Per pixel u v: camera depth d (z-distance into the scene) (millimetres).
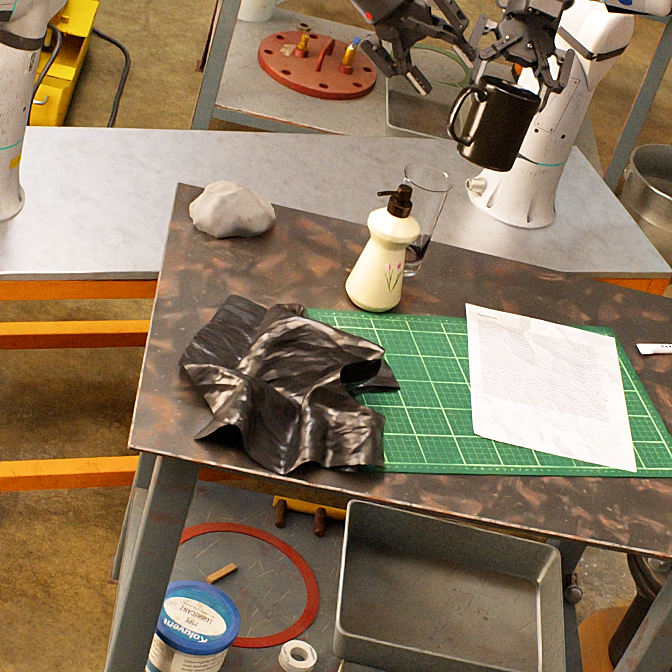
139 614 2003
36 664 2400
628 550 1871
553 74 2554
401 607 2398
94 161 2521
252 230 2146
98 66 3871
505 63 4492
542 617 2448
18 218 2347
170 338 1945
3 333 2775
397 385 1978
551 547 2492
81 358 2997
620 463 1986
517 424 1992
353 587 2404
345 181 2675
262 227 2147
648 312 2285
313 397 1839
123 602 1993
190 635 2101
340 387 1830
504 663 2361
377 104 3655
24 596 2501
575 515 1889
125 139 2596
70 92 3609
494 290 2220
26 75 2207
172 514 1895
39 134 2541
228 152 2648
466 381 2034
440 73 3868
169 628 2100
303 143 2736
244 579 2360
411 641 2347
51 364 2960
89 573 2580
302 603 2354
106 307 3138
